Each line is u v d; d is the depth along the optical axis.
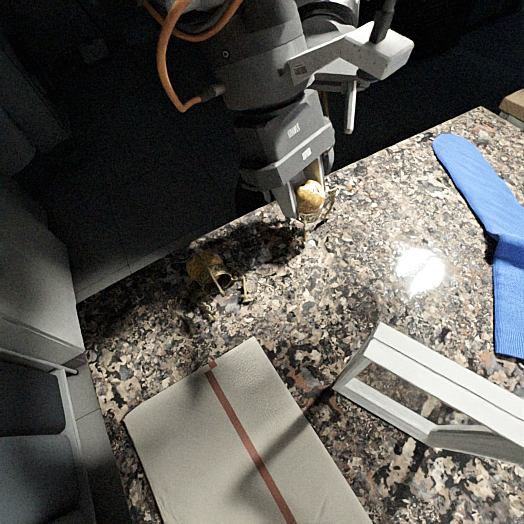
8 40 1.682
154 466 0.277
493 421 0.135
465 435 0.201
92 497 0.959
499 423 0.134
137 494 0.269
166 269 0.402
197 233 1.509
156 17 0.223
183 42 2.820
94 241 1.566
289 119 0.268
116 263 1.475
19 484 0.715
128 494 0.270
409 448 0.266
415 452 0.264
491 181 0.410
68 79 2.753
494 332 0.310
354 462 0.267
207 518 0.250
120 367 0.340
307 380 0.313
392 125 1.785
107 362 0.344
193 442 0.287
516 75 1.973
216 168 1.731
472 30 2.391
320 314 0.349
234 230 0.421
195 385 0.314
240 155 1.766
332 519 0.239
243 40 0.204
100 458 1.024
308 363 0.322
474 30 2.387
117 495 0.957
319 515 0.242
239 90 0.237
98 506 0.944
